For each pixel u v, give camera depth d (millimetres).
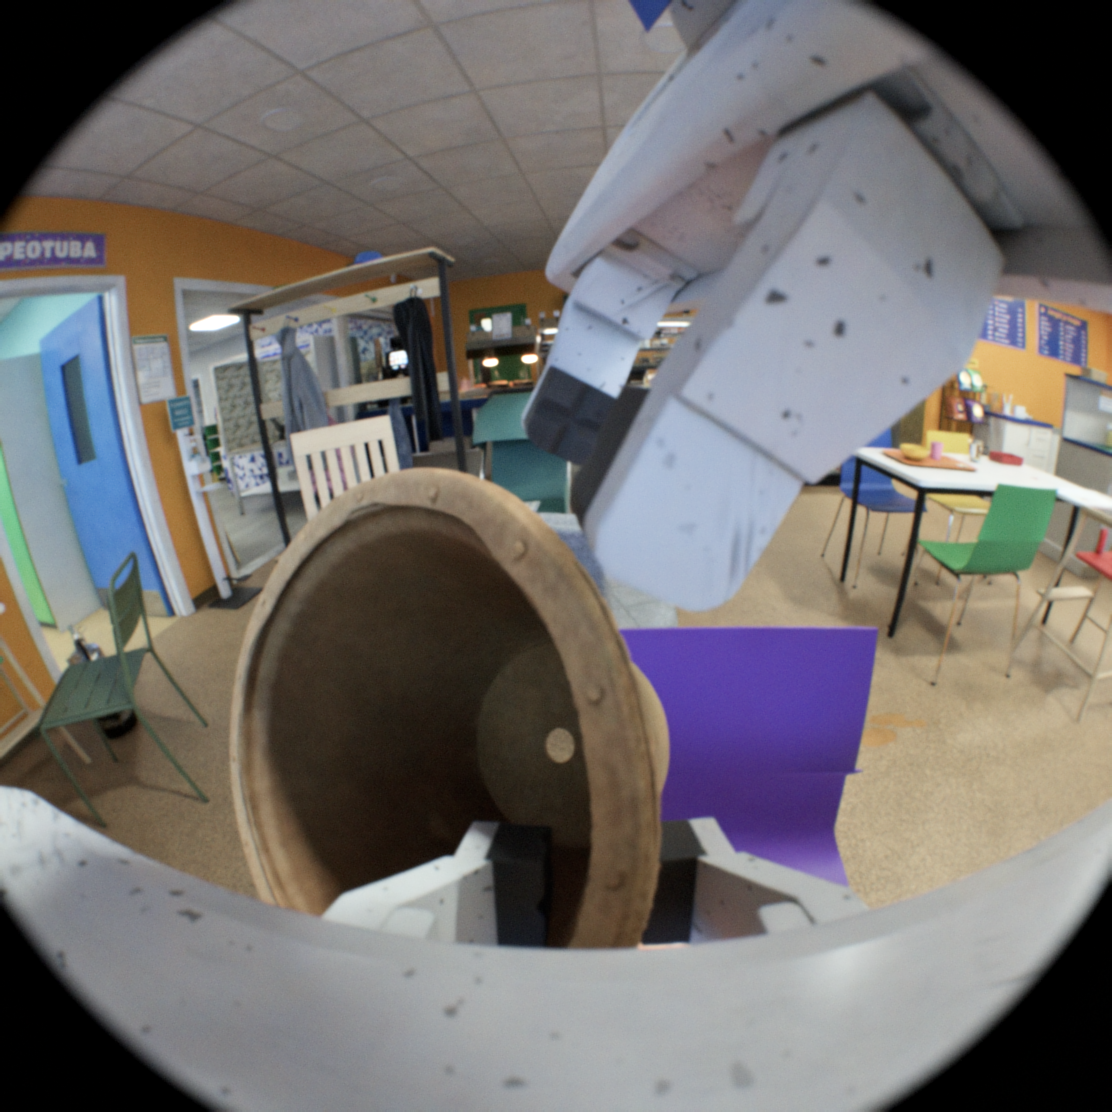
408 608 137
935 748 1171
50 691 1449
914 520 1576
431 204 3057
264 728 119
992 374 3379
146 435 2107
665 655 564
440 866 61
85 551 2401
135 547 2276
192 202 1903
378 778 140
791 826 583
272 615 119
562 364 103
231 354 6942
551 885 75
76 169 967
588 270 100
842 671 523
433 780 154
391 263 2092
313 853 109
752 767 581
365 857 117
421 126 1832
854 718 529
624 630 561
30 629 1367
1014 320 3063
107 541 2312
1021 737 1078
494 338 4707
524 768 160
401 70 1285
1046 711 1132
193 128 1189
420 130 1874
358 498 101
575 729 153
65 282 1329
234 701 118
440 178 2583
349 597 125
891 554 2586
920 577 2261
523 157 2392
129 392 1931
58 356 1828
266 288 2965
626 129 107
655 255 89
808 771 563
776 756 570
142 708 1614
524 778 159
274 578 117
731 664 555
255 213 2415
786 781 573
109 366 1979
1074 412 1927
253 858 100
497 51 1246
